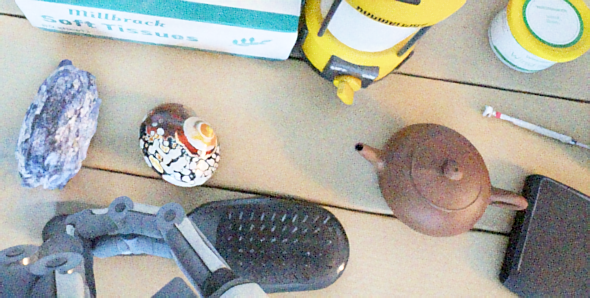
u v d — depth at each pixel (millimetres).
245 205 417
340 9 391
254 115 466
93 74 477
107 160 447
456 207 384
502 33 477
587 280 402
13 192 434
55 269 178
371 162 413
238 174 445
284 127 462
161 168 411
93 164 445
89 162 446
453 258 422
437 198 385
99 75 477
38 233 422
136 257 417
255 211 414
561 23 454
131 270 413
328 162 451
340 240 411
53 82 428
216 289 279
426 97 476
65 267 179
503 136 464
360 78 439
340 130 462
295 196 439
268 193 440
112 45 489
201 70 481
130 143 453
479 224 433
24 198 432
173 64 483
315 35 440
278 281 394
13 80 473
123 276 411
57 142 411
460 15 511
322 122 465
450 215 387
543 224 418
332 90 477
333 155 453
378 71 428
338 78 441
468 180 389
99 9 430
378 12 342
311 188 441
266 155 452
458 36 502
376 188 443
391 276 416
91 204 432
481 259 423
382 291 411
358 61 428
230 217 408
